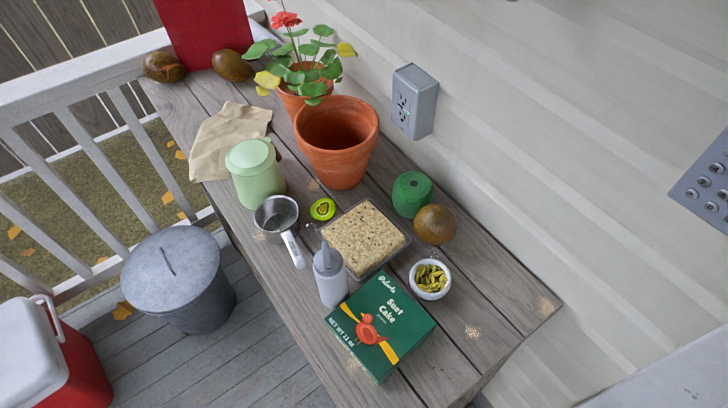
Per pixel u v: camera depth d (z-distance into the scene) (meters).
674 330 0.547
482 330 0.675
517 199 0.679
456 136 0.732
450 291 0.716
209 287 1.328
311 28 0.995
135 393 1.416
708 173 0.375
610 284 0.601
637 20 0.411
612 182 0.514
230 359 1.479
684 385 0.570
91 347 1.488
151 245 1.365
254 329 1.542
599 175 0.525
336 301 0.676
